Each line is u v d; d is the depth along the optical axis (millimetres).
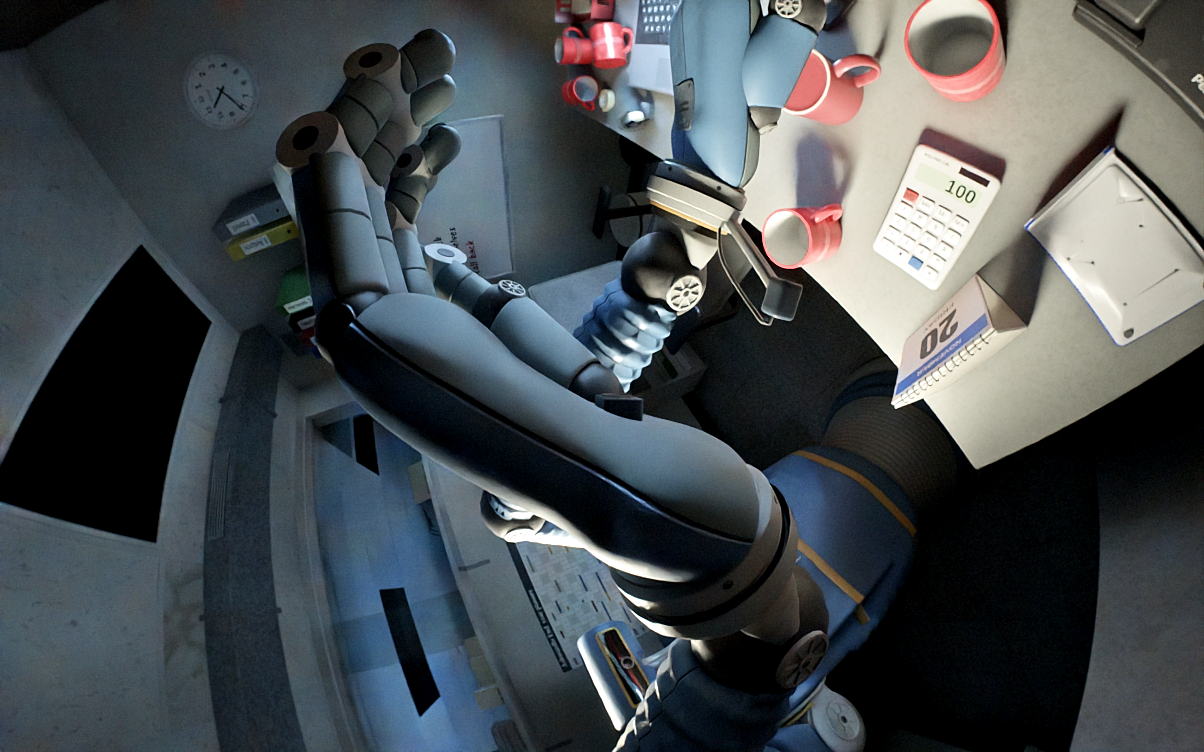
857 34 221
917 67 150
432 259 177
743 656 104
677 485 80
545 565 1410
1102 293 99
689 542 76
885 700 854
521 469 81
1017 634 386
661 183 234
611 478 84
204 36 416
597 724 930
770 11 127
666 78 517
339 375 77
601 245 2194
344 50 736
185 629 423
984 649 478
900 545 435
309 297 1157
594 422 94
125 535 376
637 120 619
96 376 415
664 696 119
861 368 894
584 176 1710
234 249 833
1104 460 144
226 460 865
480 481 84
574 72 831
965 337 185
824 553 482
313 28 619
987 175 165
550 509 86
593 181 1761
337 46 712
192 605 495
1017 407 191
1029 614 369
